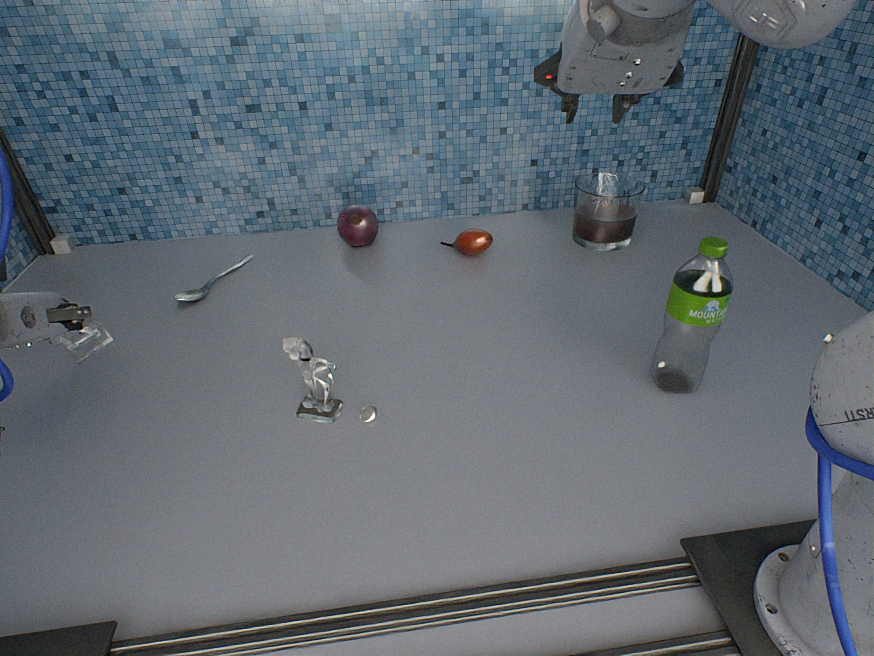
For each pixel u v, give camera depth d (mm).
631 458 607
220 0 869
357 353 773
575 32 435
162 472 605
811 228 922
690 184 1180
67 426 666
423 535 533
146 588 495
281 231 1109
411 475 594
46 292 546
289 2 883
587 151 1103
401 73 969
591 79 483
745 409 665
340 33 919
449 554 516
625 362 744
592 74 474
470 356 762
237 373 742
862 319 260
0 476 605
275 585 495
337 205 1096
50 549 529
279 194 1067
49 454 630
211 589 493
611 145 1103
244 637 438
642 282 915
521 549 519
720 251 580
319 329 823
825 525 299
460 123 1035
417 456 616
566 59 464
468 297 888
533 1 932
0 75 887
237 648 435
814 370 285
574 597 464
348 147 1032
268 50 919
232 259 1014
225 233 1098
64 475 604
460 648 447
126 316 864
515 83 1006
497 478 588
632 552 514
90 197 1020
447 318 840
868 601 355
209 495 578
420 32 935
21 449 637
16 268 975
